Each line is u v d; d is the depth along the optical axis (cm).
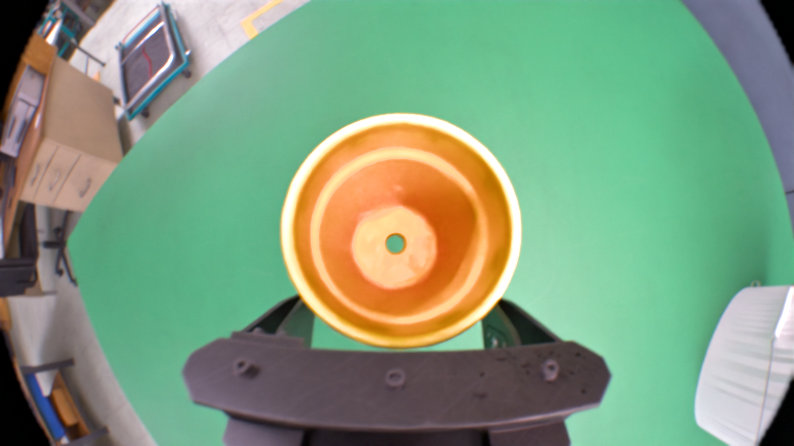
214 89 34.8
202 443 29.9
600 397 5.7
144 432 110.0
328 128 33.6
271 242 32.4
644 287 30.6
